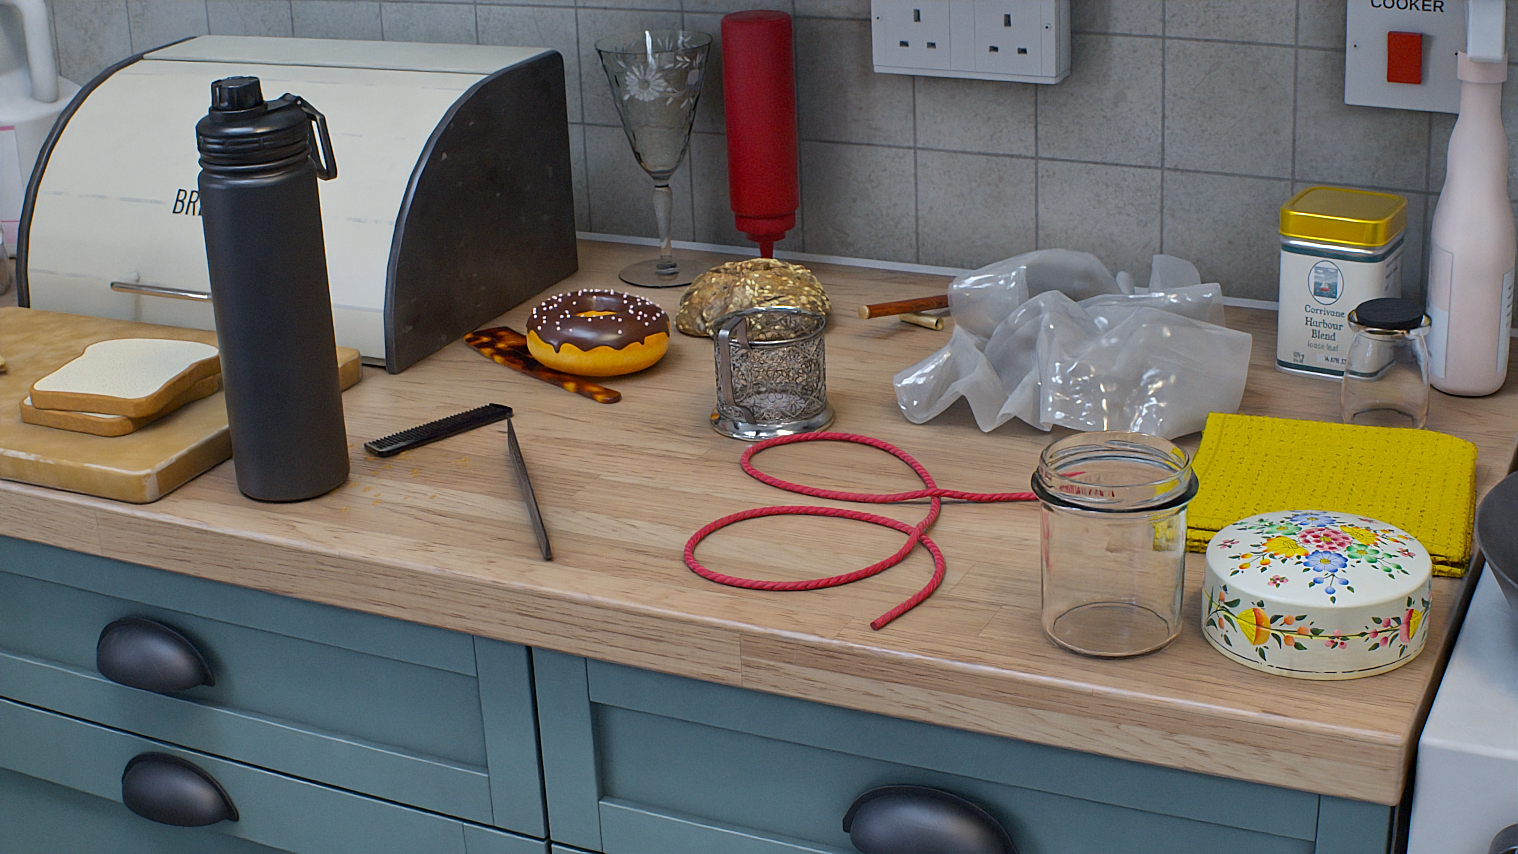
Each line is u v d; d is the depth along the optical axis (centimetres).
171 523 132.3
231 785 141.6
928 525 124.8
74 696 146.0
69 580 142.0
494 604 122.4
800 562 122.1
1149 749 106.5
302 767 137.7
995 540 123.6
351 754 135.2
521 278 168.4
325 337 131.8
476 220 161.6
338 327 156.4
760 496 131.2
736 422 140.2
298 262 128.7
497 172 163.4
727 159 168.9
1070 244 165.6
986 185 167.1
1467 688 104.7
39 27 185.6
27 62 193.1
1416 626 106.5
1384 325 132.6
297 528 129.8
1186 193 159.9
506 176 164.6
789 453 137.4
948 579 119.1
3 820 156.4
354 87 164.6
